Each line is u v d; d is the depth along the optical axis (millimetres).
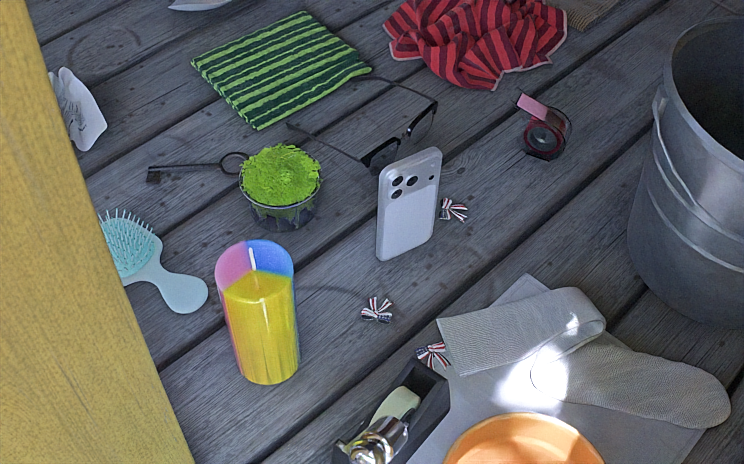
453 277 898
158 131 1043
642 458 758
